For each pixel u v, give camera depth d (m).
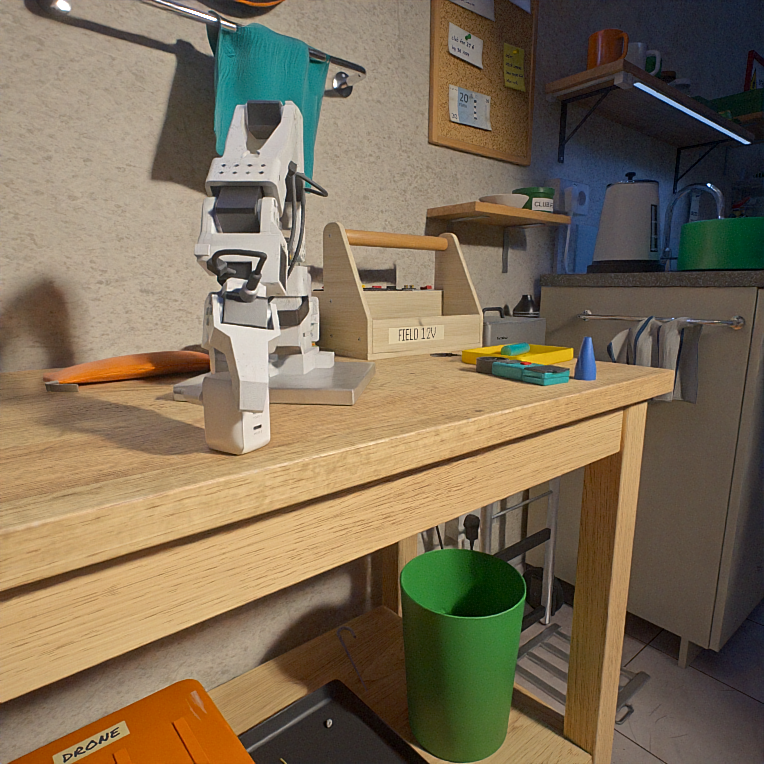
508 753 0.779
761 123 1.782
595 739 0.768
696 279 1.074
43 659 0.278
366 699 0.879
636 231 1.229
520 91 1.216
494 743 0.769
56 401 0.492
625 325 1.203
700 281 1.069
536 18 1.208
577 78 1.216
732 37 1.946
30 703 0.750
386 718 0.841
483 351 0.782
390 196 1.031
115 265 0.736
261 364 0.322
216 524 0.300
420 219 1.090
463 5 1.060
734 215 1.940
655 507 1.200
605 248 1.271
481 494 0.505
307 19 0.865
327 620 1.090
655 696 1.120
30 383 0.581
